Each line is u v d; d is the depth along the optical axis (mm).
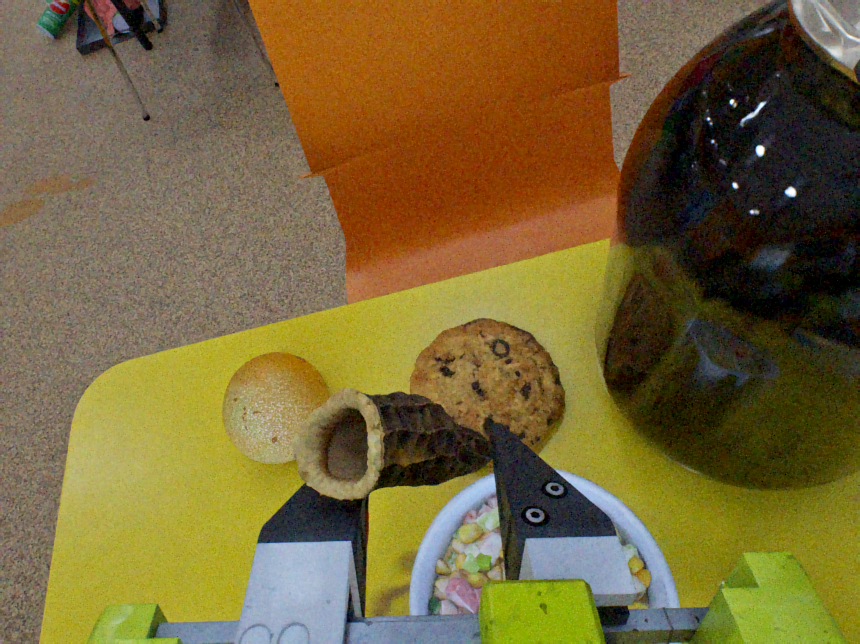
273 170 1556
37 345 1412
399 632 123
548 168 730
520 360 344
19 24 2213
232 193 1542
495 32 594
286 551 135
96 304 1441
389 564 317
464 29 587
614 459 322
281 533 150
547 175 737
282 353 340
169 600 330
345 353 387
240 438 311
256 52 1834
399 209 733
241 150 1620
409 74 610
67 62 2016
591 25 601
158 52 1939
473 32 591
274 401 308
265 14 532
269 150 1598
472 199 746
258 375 316
